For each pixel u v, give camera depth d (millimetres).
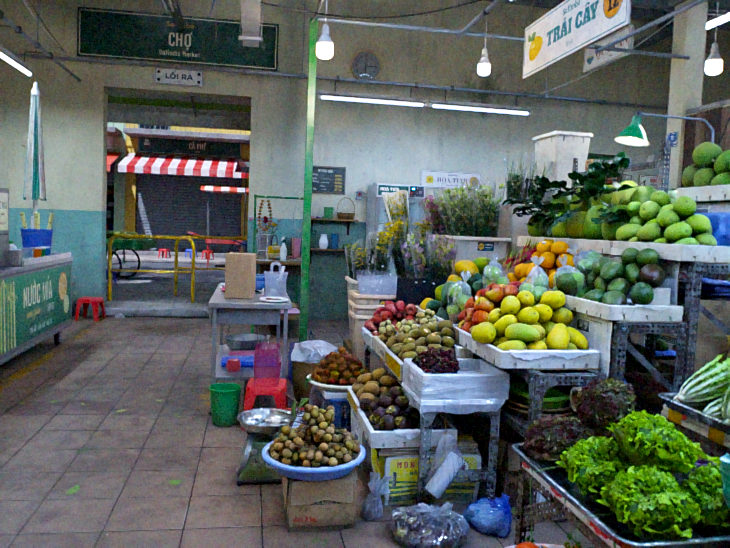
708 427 1975
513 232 4546
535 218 3747
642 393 2895
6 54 5638
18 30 5269
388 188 7311
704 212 2860
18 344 4475
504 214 4641
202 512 2552
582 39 3092
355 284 4587
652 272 2571
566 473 1966
